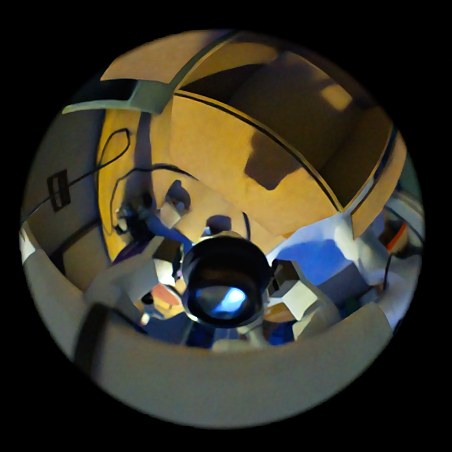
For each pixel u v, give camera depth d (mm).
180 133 93
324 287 1394
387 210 437
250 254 55
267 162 82
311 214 94
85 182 260
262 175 94
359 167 58
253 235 236
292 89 76
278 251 423
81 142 137
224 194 142
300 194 86
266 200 115
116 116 147
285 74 58
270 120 123
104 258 610
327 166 119
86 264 423
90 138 165
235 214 224
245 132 69
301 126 112
